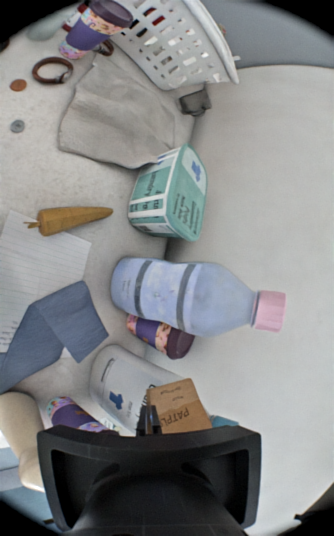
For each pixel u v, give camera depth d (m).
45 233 0.147
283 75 0.280
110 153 0.214
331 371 0.169
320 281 0.217
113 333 0.278
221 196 0.349
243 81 0.384
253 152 0.323
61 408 0.153
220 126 0.393
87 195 0.208
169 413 0.148
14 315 0.137
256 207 0.303
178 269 0.210
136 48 0.136
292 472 0.115
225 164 0.359
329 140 0.212
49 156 0.144
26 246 0.147
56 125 0.134
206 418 0.151
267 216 0.288
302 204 0.251
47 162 0.145
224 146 0.371
